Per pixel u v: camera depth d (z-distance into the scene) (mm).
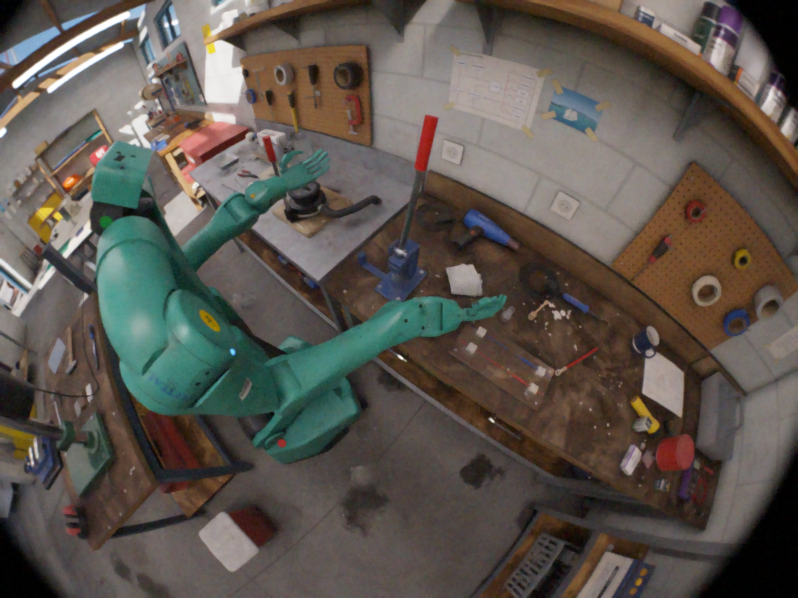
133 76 2663
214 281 1944
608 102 391
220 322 243
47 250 572
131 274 164
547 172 670
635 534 293
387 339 509
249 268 2011
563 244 777
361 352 478
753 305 229
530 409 571
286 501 1052
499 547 833
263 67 1074
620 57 285
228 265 2039
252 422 931
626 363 600
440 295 790
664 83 240
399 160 1048
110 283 151
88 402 550
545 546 710
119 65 2248
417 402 1403
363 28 660
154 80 2585
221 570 702
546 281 808
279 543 886
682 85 203
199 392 194
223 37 820
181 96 2144
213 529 685
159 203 2776
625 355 617
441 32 542
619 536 346
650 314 622
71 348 662
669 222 425
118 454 469
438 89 711
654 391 517
